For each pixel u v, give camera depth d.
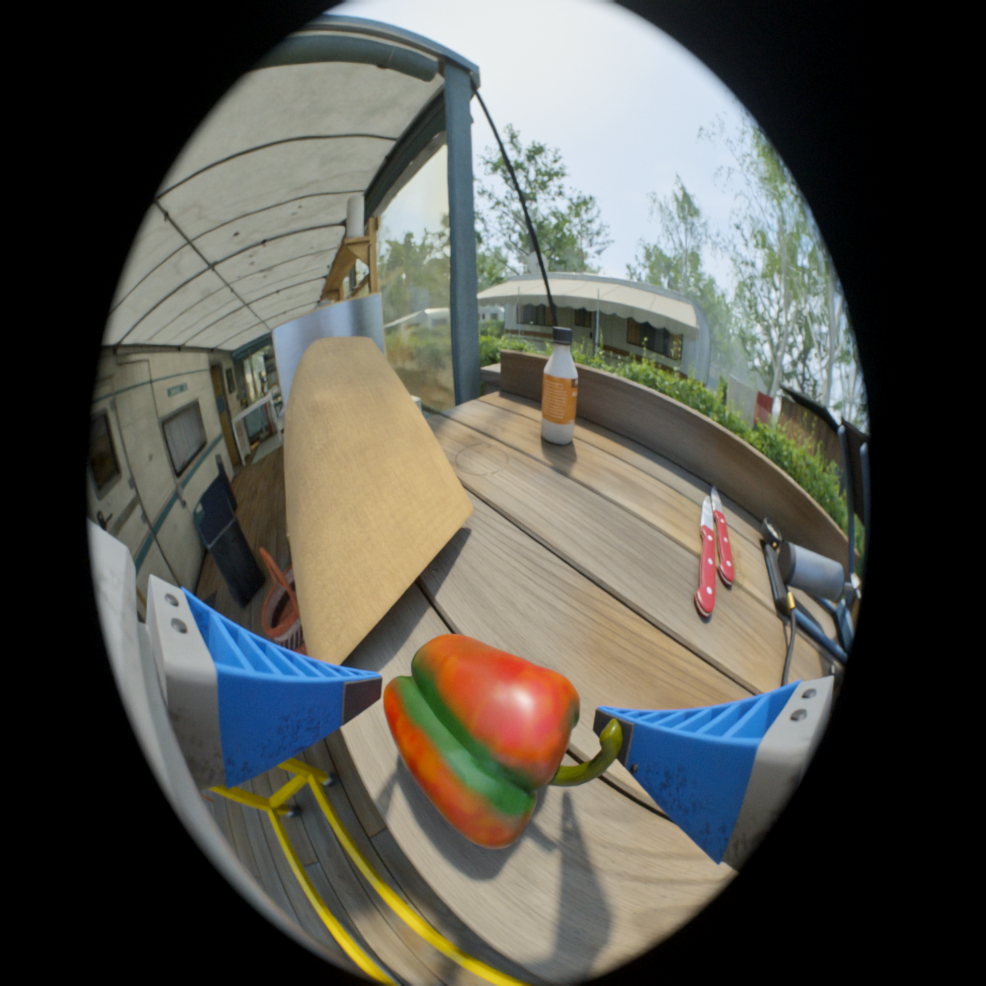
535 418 0.461
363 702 0.064
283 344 0.661
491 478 0.307
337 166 0.483
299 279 1.692
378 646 0.148
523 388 0.559
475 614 0.171
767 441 0.889
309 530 0.136
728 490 0.232
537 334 5.460
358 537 0.146
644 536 0.211
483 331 11.753
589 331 4.368
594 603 0.166
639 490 0.272
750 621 0.090
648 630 0.137
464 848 0.052
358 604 0.132
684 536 0.199
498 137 0.386
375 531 0.154
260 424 3.756
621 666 0.123
